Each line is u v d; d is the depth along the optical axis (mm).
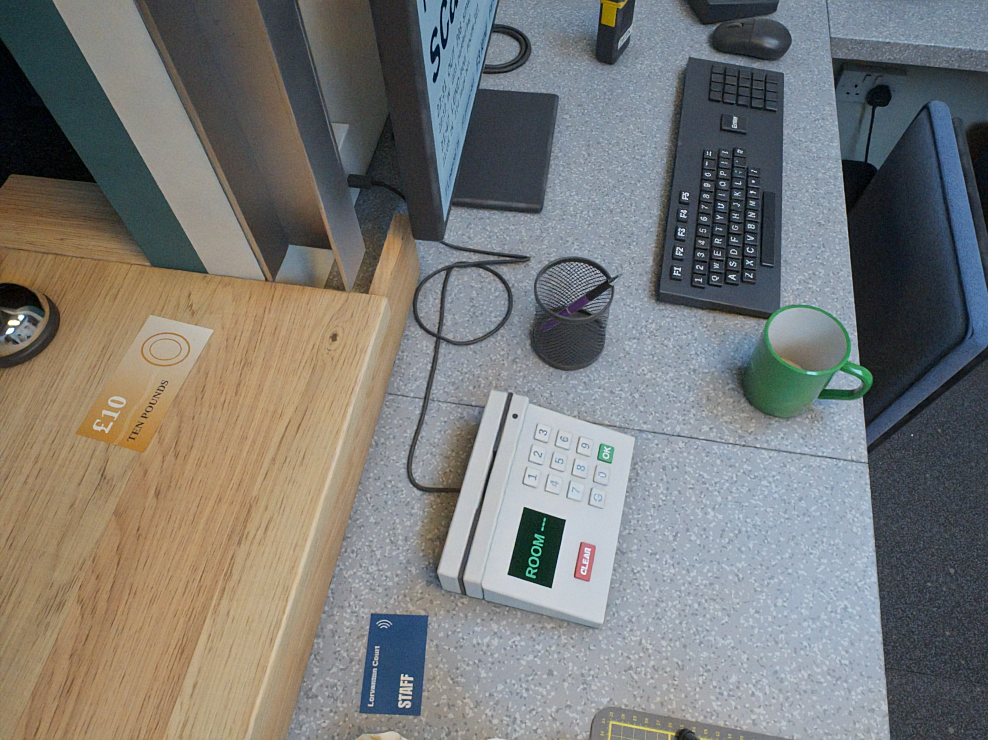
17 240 757
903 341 935
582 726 623
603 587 658
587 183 948
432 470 749
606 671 645
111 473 617
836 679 634
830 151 963
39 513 600
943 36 1079
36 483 614
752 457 744
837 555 690
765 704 626
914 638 1494
